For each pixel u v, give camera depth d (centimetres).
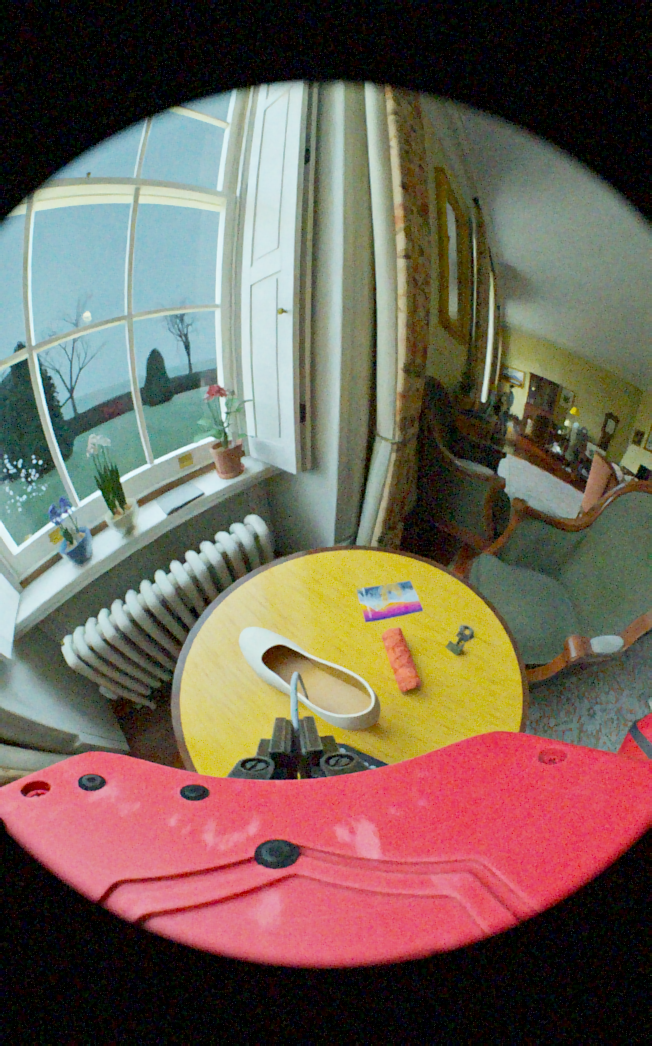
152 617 56.4
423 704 25.9
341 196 17.9
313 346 58.3
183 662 30.2
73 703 28.8
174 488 75.0
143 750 39.8
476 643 32.9
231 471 78.3
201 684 27.7
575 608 49.6
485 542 95.4
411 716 24.6
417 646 34.3
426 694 27.2
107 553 47.4
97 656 36.7
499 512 96.3
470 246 82.4
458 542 143.1
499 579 63.8
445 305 84.0
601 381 234.6
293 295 42.1
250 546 73.1
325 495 88.0
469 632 34.2
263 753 5.5
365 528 94.3
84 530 45.8
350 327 52.3
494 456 116.5
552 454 421.9
